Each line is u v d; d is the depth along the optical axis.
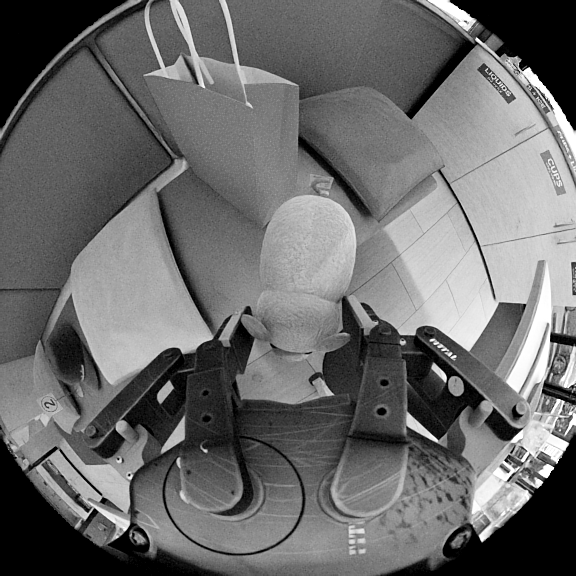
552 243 0.277
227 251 0.362
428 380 0.059
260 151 0.202
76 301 0.241
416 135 0.281
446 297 0.885
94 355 0.253
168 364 0.063
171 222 0.356
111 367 0.255
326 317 0.093
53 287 0.298
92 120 0.118
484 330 0.913
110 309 0.243
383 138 0.276
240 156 0.167
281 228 0.095
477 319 0.906
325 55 0.236
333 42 0.191
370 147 0.281
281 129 0.166
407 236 0.871
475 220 0.817
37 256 0.186
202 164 0.264
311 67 0.273
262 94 0.113
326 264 0.092
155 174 0.365
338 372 0.823
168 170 0.398
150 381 0.053
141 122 0.211
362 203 0.379
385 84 0.466
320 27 0.139
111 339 0.248
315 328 0.091
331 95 0.282
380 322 0.083
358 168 0.299
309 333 0.091
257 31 0.129
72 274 0.246
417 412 0.389
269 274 0.099
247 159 0.165
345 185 0.377
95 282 0.238
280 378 0.828
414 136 0.281
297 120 0.148
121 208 0.389
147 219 0.277
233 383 0.077
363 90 0.288
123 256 0.251
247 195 0.255
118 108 0.142
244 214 0.363
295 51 0.208
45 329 0.352
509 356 0.125
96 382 0.317
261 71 0.100
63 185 0.162
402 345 0.065
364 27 0.131
